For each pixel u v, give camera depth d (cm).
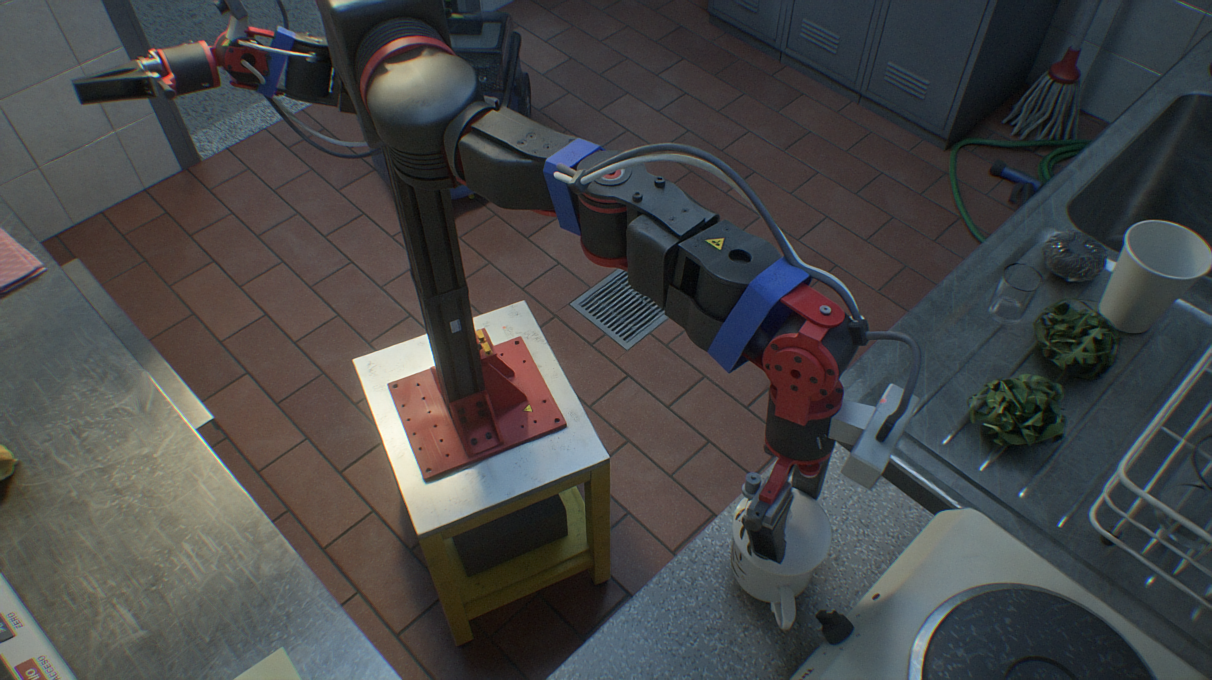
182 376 215.1
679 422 206.8
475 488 143.0
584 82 284.5
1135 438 98.9
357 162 261.7
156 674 84.9
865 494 94.0
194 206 250.7
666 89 282.3
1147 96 134.4
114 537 93.5
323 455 201.9
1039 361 105.4
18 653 82.1
